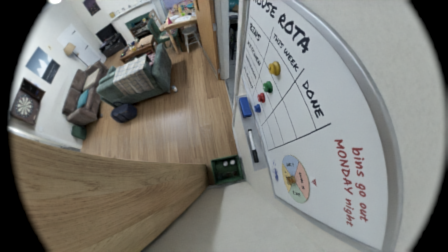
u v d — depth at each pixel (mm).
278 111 296
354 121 95
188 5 1697
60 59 842
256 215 448
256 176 785
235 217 475
